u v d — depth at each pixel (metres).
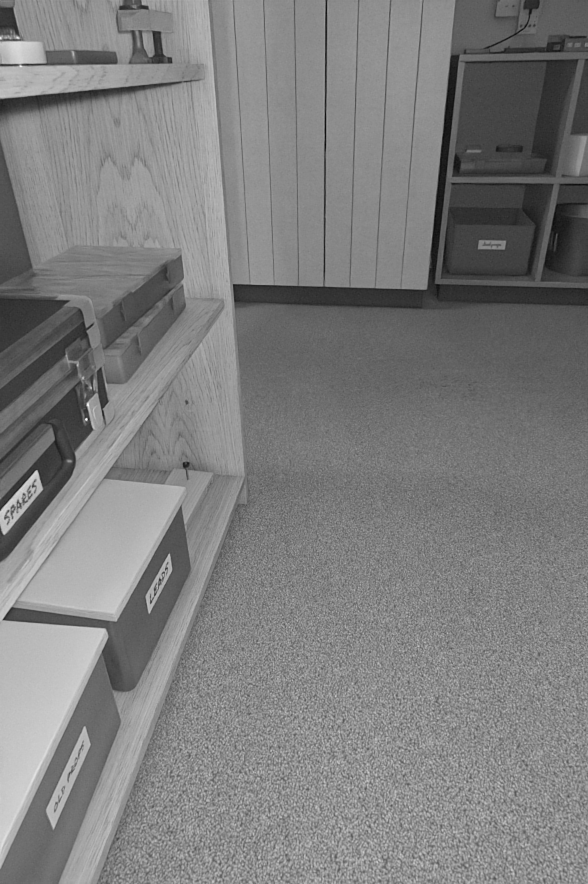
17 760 0.528
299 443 1.379
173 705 0.820
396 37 1.668
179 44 0.788
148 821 0.695
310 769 0.743
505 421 1.446
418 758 0.752
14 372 0.463
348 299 2.137
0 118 0.871
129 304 0.722
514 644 0.896
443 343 1.849
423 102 1.741
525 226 2.026
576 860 0.654
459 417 1.466
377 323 2.000
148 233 0.929
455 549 1.072
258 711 0.811
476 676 0.851
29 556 0.464
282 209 1.958
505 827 0.683
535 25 1.991
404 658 0.878
